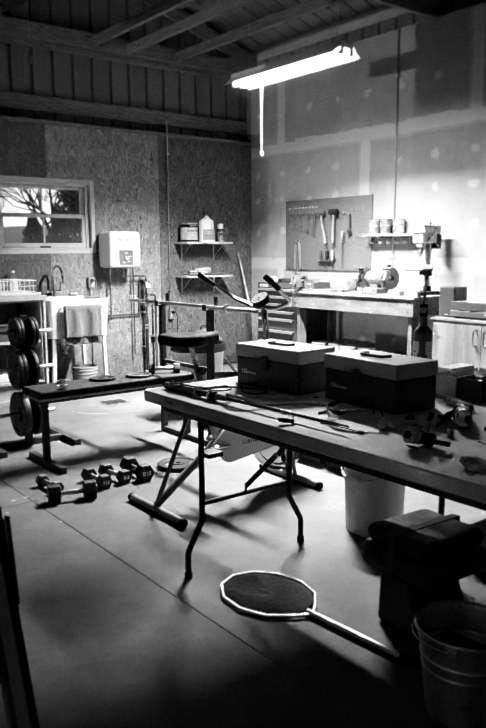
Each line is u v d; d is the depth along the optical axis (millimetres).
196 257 7964
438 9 6179
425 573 2317
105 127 7132
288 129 7727
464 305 5948
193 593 2774
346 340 7372
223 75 8016
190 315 8008
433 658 1970
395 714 2044
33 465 4451
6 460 4562
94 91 7167
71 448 4830
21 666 1224
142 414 5824
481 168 5977
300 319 7051
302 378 2750
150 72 7513
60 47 6868
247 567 2999
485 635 2124
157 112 7575
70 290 7114
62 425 5472
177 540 3283
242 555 3117
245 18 7597
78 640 2444
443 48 6144
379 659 2319
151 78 7528
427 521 2528
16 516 3594
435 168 6328
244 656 2341
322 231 7352
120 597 2746
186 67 7720
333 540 3272
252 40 8030
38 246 6931
